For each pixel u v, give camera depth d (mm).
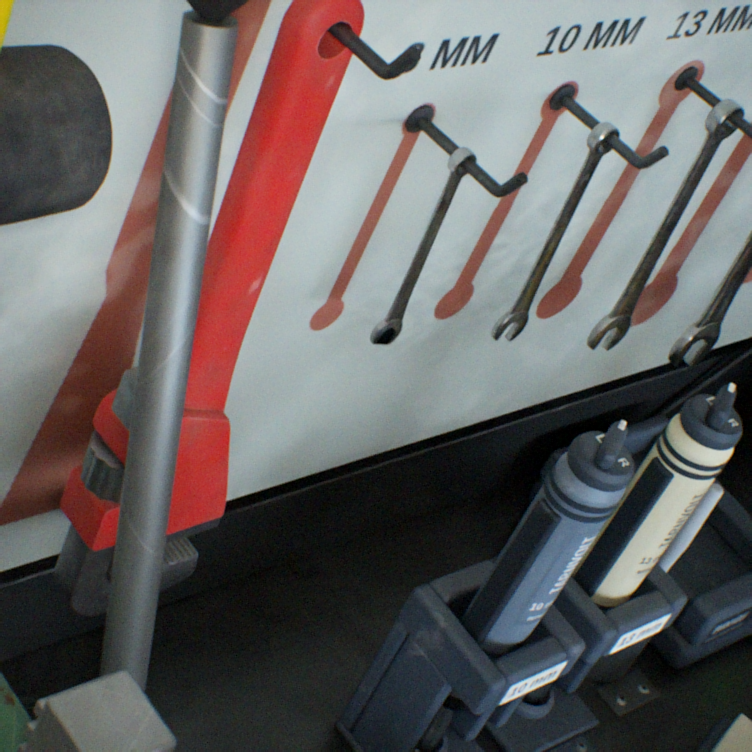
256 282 755
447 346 1042
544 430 1240
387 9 781
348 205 873
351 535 1170
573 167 982
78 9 667
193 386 779
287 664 1081
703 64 988
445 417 1109
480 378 1099
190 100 473
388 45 800
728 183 1117
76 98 591
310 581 1136
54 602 994
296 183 725
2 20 557
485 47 848
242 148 710
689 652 1179
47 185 590
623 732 1142
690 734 1162
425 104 851
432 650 982
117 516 799
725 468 1378
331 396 1000
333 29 674
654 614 1040
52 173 588
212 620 1084
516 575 944
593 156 909
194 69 469
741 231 1181
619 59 930
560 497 913
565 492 911
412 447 1145
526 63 879
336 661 1097
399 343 1004
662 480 978
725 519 1260
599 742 1128
